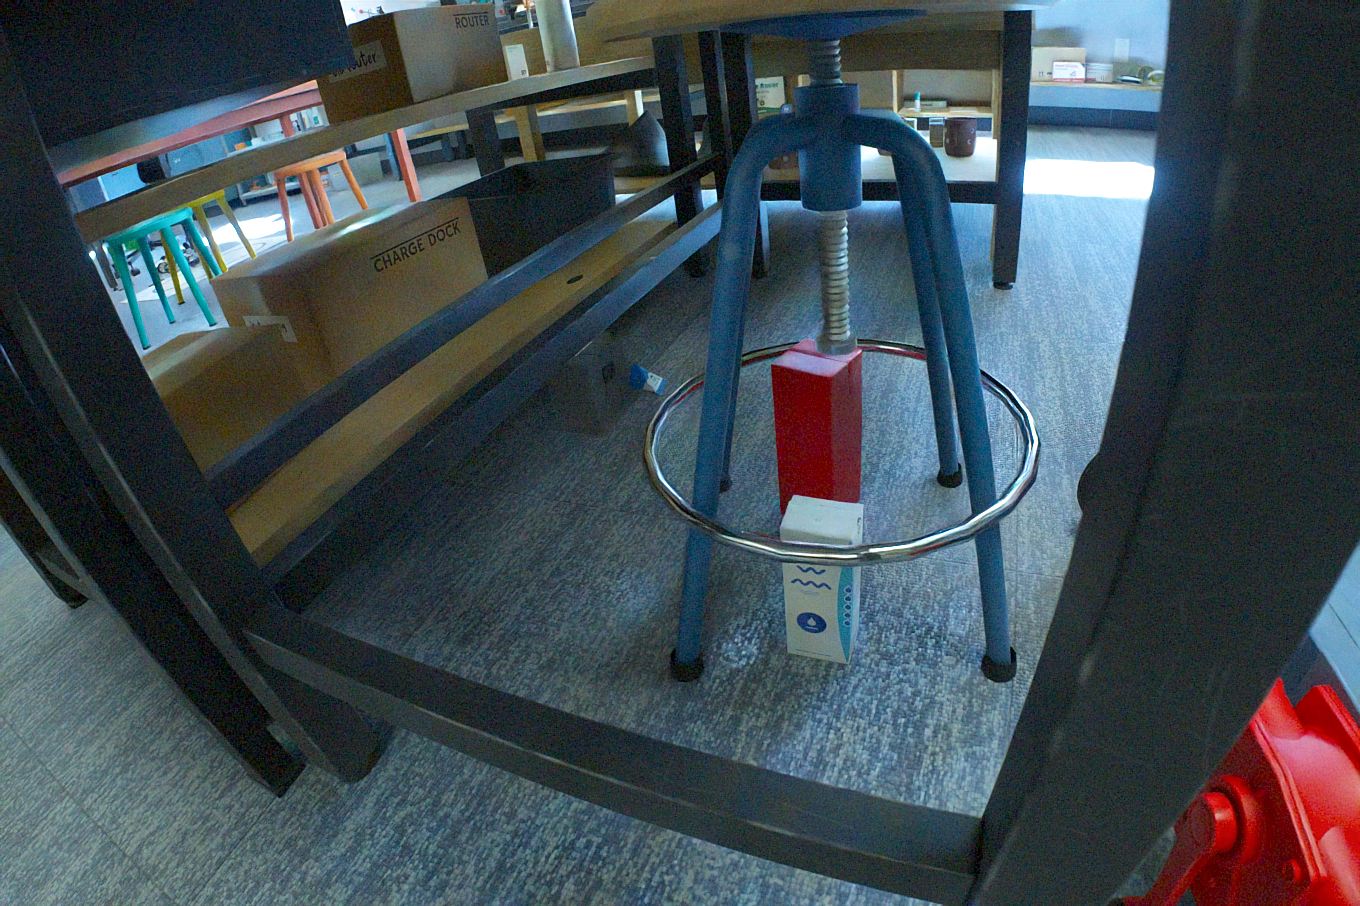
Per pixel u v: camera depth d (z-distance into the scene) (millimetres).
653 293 1489
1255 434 103
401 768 561
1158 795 165
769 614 671
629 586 729
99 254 2942
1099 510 156
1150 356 122
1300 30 68
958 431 895
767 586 703
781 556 482
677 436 972
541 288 1184
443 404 878
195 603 408
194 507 388
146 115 477
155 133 700
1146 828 175
